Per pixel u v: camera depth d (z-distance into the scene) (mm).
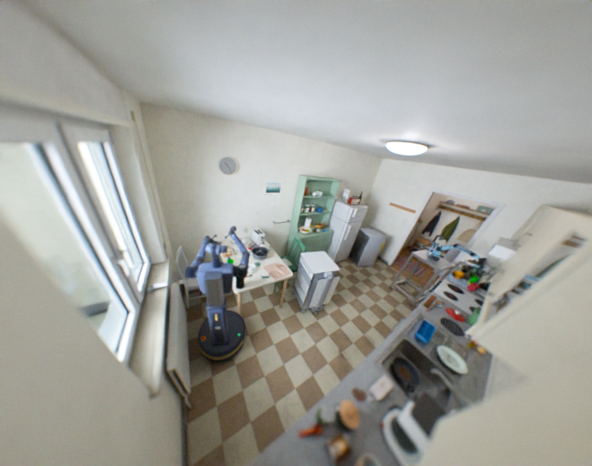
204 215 2218
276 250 3320
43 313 333
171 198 1905
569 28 245
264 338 1962
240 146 2031
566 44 272
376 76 498
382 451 722
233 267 1402
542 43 280
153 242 1505
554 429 232
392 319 2468
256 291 2631
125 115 989
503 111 551
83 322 442
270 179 2482
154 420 763
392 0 260
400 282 3171
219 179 2095
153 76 763
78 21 417
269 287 2753
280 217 2954
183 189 1928
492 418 337
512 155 1128
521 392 326
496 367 1110
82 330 434
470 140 978
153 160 1644
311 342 1995
